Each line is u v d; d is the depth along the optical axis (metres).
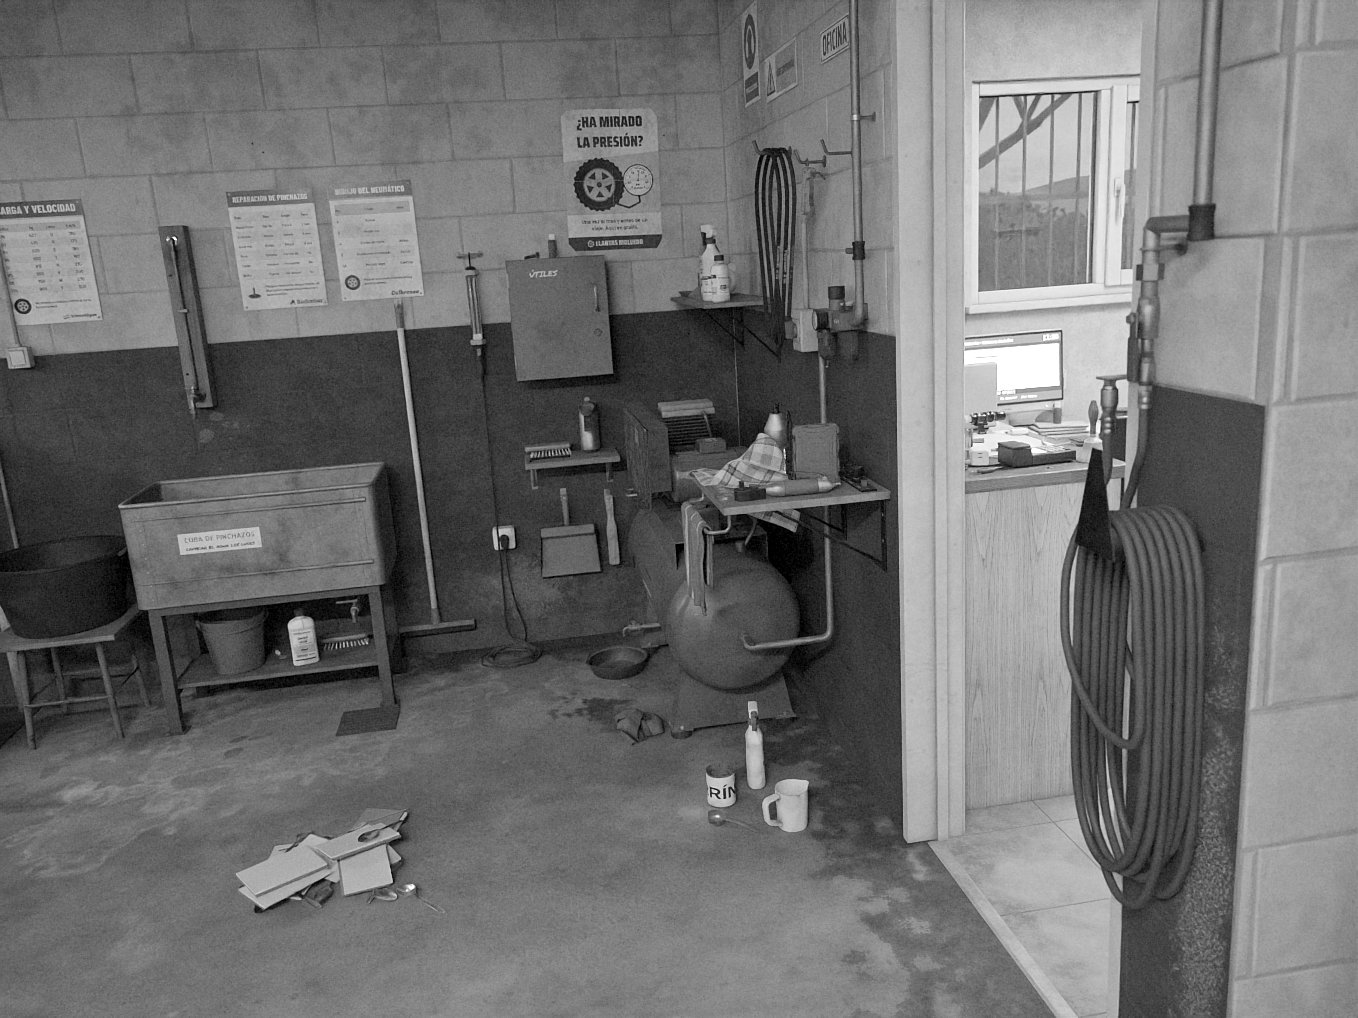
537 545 4.223
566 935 2.432
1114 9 4.143
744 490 2.560
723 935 2.397
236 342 3.871
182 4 3.608
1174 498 1.462
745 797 2.988
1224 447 1.349
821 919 2.431
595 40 3.851
